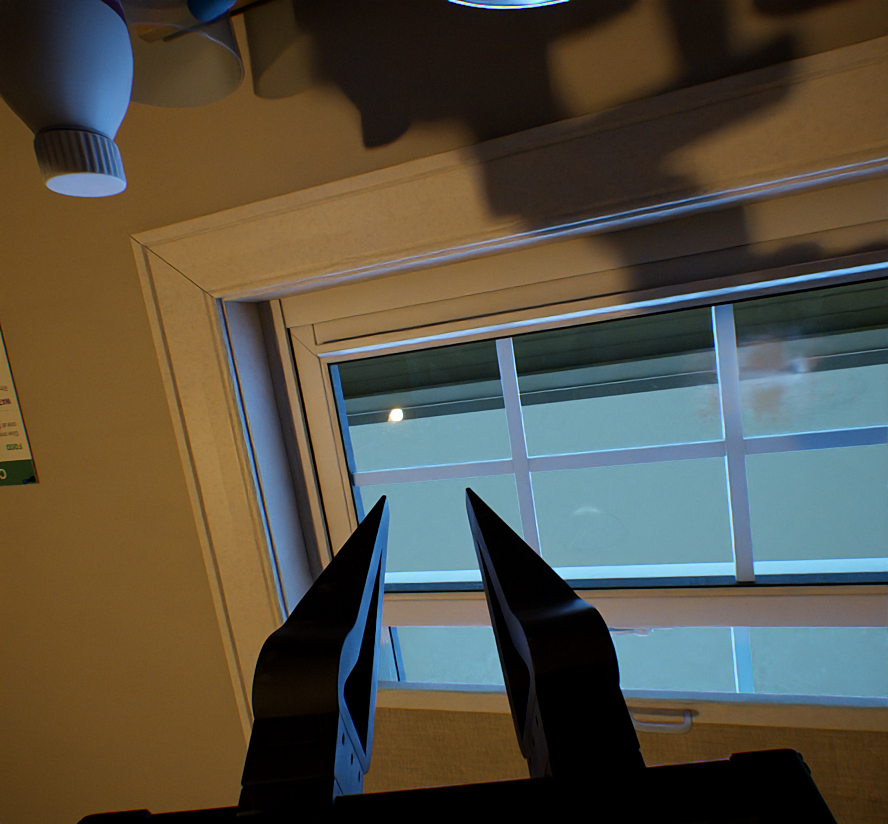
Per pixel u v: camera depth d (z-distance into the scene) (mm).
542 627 116
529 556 146
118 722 699
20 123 576
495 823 95
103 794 731
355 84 475
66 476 648
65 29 245
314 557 647
